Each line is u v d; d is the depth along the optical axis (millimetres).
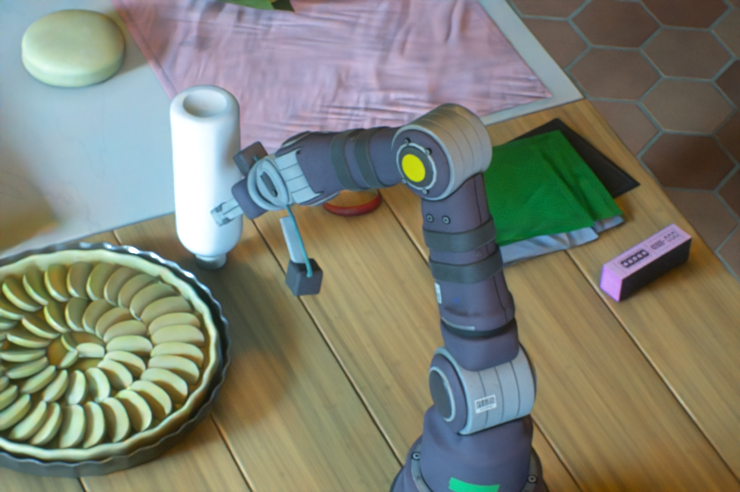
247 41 2323
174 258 2076
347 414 1935
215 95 1947
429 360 1987
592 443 1919
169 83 2267
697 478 1893
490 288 1564
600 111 3659
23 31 2325
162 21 2344
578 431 1928
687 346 2010
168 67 2286
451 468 1637
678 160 3572
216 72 2283
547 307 2042
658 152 3586
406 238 2105
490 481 1641
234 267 2069
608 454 1910
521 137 2219
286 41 2325
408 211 2134
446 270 1563
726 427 1937
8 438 1877
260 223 2115
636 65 3753
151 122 2221
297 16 2357
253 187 1751
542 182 2156
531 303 2045
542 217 2118
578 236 2108
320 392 1954
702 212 3481
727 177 3547
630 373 1982
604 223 2125
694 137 3616
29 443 1873
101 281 2015
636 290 2060
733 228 3455
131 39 2321
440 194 1529
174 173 1979
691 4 3885
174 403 1915
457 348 1582
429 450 1649
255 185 1755
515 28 2354
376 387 1960
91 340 1969
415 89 2272
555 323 2026
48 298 1998
